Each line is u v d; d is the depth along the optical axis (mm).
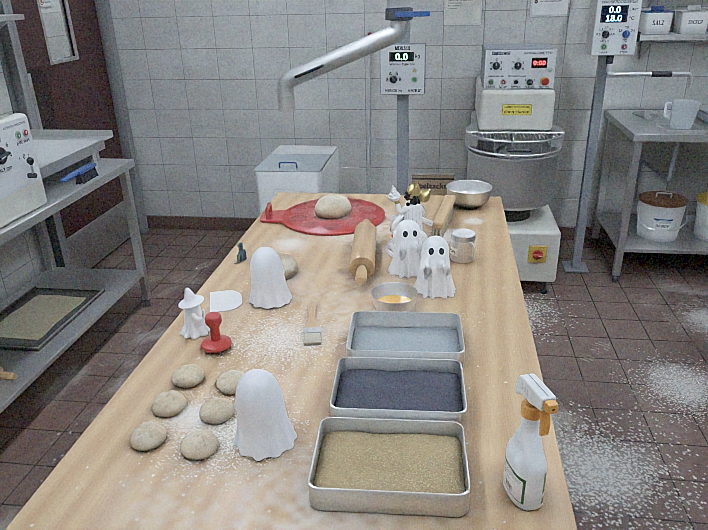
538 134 3407
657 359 2983
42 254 3606
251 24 4061
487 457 1114
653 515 2124
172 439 1180
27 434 2594
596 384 2813
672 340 3134
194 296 1501
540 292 3642
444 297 1673
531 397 932
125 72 4312
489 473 1078
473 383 1319
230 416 1222
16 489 2309
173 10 4093
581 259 4057
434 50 3969
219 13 4060
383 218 2224
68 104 3770
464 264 1871
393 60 3530
